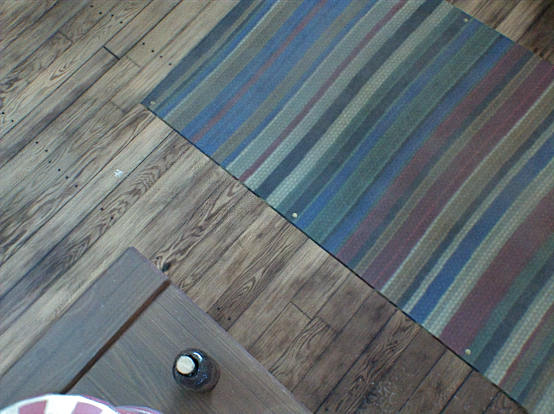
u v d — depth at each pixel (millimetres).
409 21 1694
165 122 1643
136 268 717
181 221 1545
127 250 726
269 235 1517
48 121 1669
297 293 1462
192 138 1618
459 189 1520
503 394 1359
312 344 1419
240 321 1449
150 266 718
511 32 1665
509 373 1368
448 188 1522
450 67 1637
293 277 1476
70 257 1532
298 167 1569
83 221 1563
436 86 1621
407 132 1582
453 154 1552
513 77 1614
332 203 1529
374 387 1379
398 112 1603
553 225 1474
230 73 1678
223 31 1726
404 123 1591
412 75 1637
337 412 1367
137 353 684
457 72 1631
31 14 1790
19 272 1528
